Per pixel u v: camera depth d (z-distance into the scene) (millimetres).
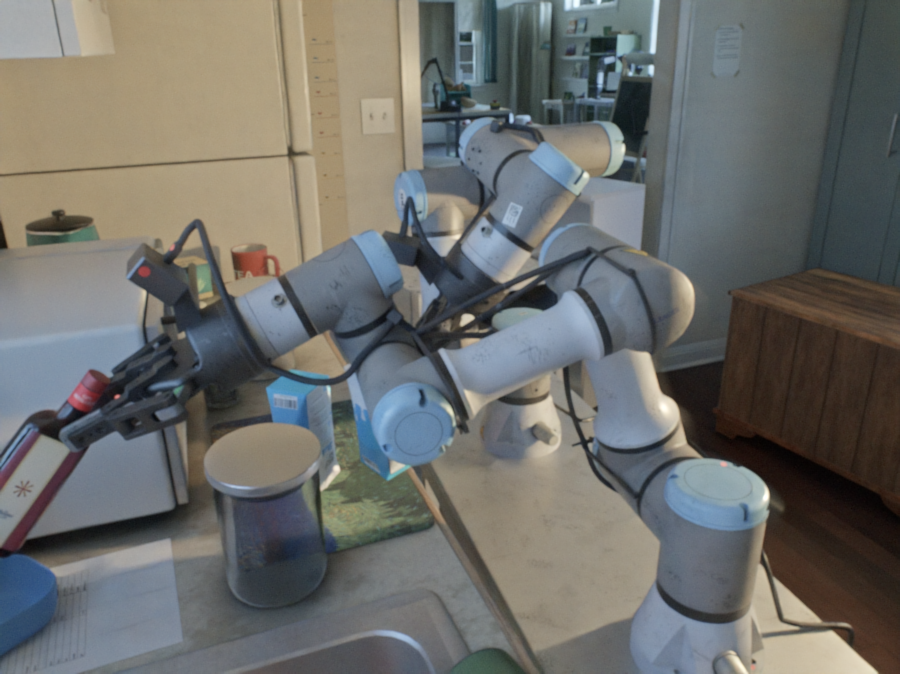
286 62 1647
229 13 1572
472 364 574
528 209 716
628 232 2852
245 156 1683
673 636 689
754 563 659
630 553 889
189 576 762
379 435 545
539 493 1012
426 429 550
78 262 984
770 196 3253
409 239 766
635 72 9598
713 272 3285
